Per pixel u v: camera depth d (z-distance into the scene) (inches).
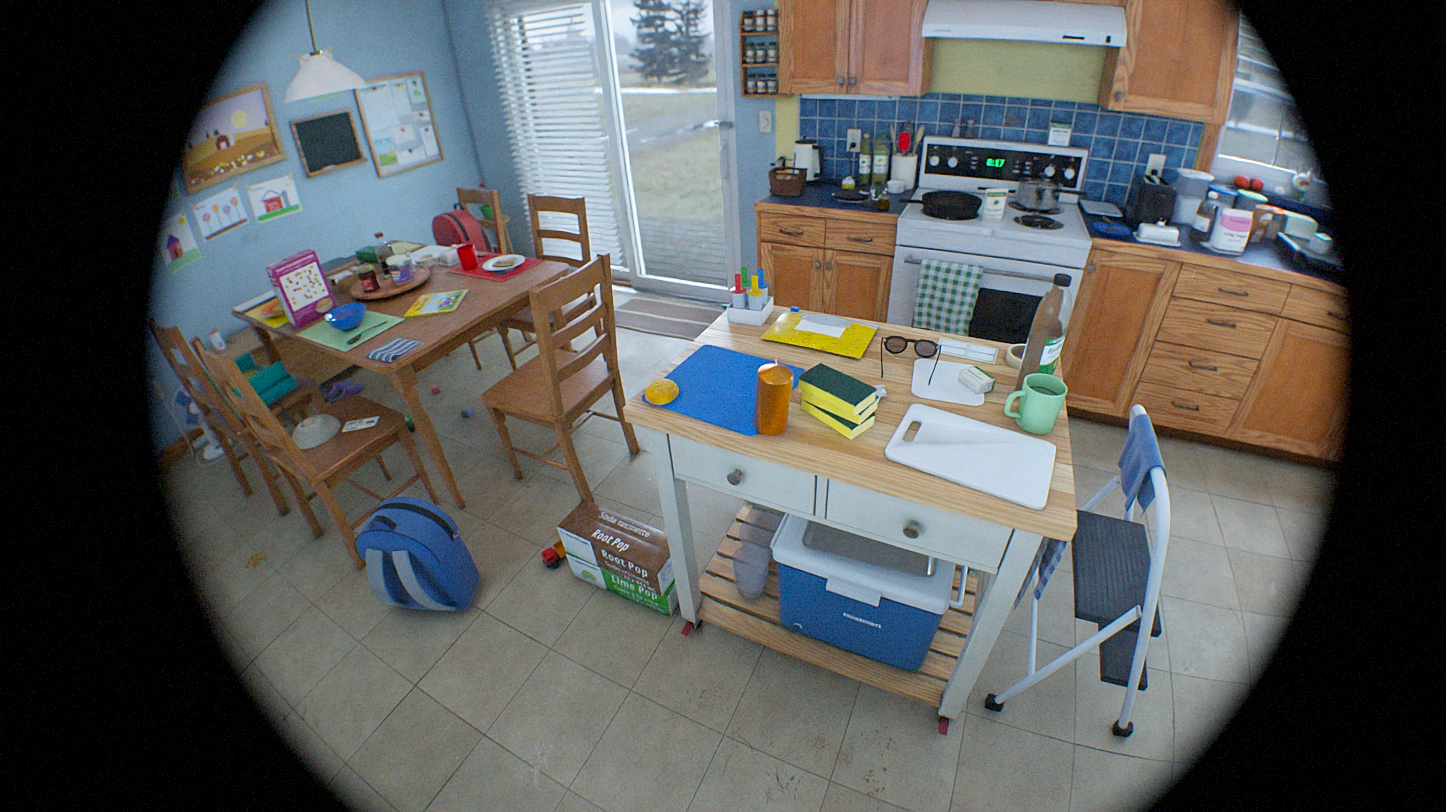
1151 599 39.47
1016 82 90.44
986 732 51.62
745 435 41.40
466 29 132.41
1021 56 87.97
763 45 104.29
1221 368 77.68
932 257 87.10
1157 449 40.14
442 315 76.27
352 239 124.40
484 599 67.89
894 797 47.00
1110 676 47.11
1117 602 44.91
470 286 85.42
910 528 38.33
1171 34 67.71
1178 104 71.75
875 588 48.31
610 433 97.78
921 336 53.95
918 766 49.36
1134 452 42.73
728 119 116.77
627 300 148.42
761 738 52.76
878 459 38.54
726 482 46.18
